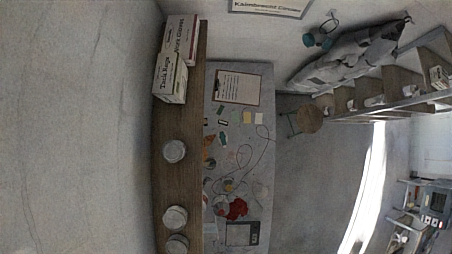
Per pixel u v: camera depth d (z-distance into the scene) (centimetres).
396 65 94.0
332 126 210.1
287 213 200.9
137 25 49.5
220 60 126.0
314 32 75.3
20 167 13.8
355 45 67.7
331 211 200.4
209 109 120.6
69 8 20.6
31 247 11.5
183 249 57.4
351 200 201.3
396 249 166.8
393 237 169.4
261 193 116.0
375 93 126.4
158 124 67.4
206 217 114.4
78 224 24.4
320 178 204.5
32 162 16.3
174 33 63.3
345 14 60.9
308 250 195.5
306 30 80.3
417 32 51.2
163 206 64.7
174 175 65.8
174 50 62.7
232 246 112.4
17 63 12.8
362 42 65.4
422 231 109.6
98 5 28.7
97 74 33.5
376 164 205.4
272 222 199.9
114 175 40.9
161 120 67.6
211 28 85.1
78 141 28.1
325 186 203.5
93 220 29.4
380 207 199.2
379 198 200.6
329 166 205.7
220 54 116.1
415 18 43.1
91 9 26.9
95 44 31.1
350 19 63.3
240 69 123.0
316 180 204.3
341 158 206.5
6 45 10.0
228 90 121.2
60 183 22.0
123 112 46.6
